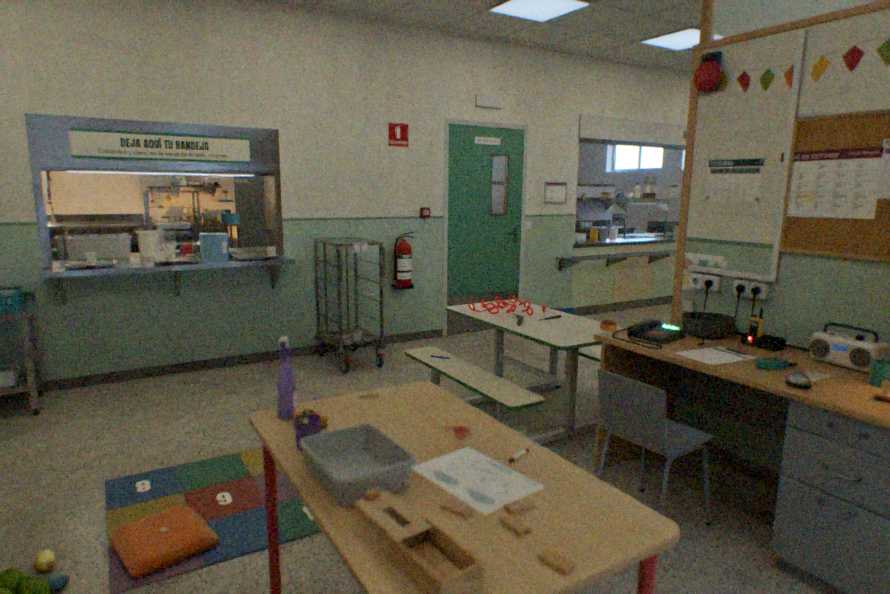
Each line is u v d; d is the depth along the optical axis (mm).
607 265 6895
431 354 3784
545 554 1170
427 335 5731
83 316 4181
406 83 5191
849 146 2478
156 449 3236
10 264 3910
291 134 4738
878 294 2446
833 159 2533
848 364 2373
